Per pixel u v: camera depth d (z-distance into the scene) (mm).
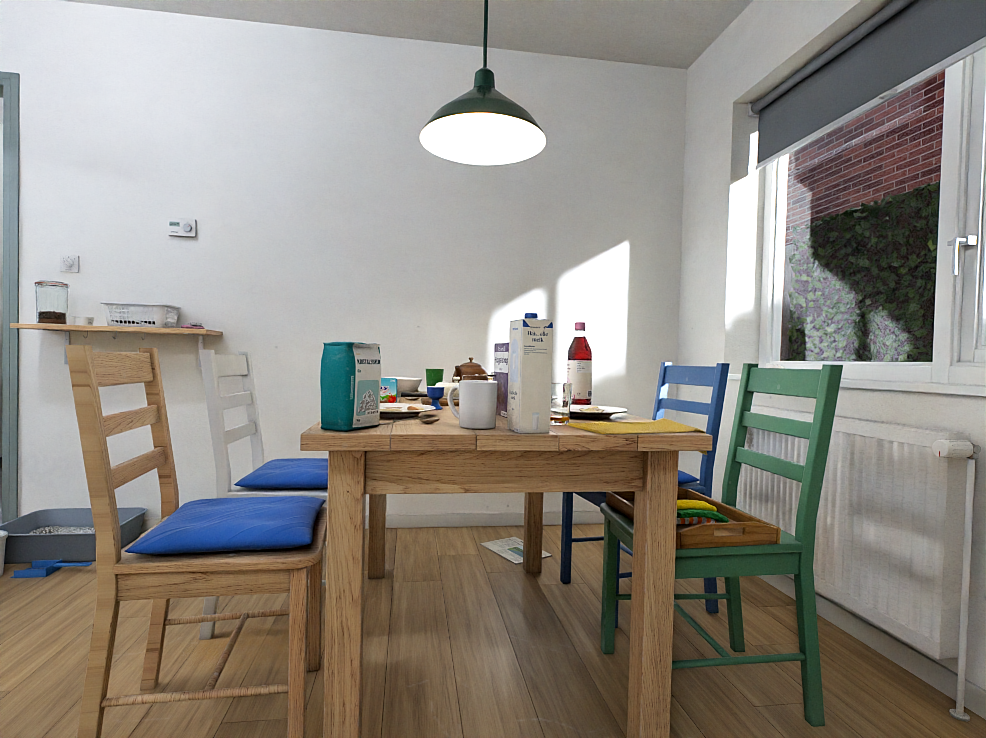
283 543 1156
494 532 2774
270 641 1664
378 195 2754
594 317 2937
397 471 1070
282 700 1383
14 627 1712
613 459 1134
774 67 2250
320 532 1308
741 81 2477
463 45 2795
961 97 1658
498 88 2828
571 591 2083
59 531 2480
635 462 1142
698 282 2811
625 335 2966
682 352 2961
